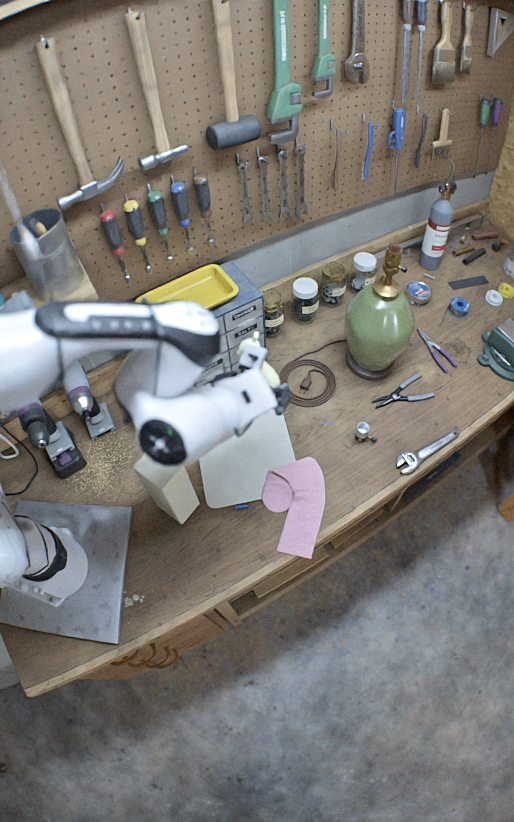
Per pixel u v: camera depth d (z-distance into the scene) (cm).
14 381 44.5
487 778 122.3
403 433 110.6
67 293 76.1
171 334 54.6
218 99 74.8
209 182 89.7
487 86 102.5
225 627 169.3
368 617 168.3
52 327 45.2
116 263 92.7
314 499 102.2
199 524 100.9
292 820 122.6
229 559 96.4
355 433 111.3
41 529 79.9
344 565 180.7
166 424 56.1
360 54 76.0
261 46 68.8
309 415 114.6
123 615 90.0
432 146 110.0
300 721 147.2
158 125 69.4
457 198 144.6
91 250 86.6
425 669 154.3
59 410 115.1
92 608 89.7
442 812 116.6
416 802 121.7
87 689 154.6
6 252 75.0
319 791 129.7
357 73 79.9
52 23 46.2
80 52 53.6
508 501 178.0
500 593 167.5
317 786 131.0
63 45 50.8
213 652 163.9
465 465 200.8
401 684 152.1
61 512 101.9
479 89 102.4
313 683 155.4
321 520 100.1
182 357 57.3
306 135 92.1
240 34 64.7
